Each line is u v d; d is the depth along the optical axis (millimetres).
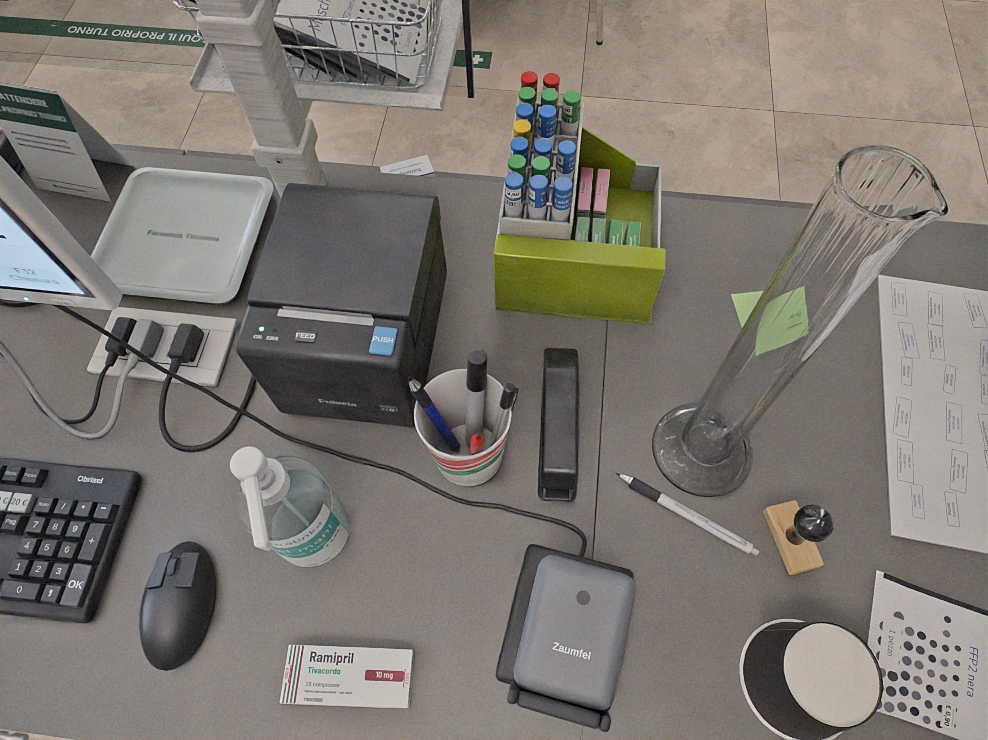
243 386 735
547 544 656
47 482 672
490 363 744
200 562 630
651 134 2146
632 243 754
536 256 682
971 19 2366
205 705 597
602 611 463
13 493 661
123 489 668
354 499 678
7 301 778
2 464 681
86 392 734
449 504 674
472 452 600
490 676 605
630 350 749
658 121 2170
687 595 633
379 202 663
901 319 758
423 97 736
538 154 663
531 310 768
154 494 683
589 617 463
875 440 699
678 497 675
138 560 654
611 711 591
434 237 687
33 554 634
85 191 847
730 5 2415
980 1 2409
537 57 2308
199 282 786
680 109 2192
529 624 467
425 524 666
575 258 680
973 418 705
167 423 717
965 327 753
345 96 738
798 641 551
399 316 607
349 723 590
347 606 633
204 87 747
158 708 597
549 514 669
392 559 651
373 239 643
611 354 747
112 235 809
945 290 775
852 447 696
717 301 775
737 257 802
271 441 706
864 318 763
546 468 642
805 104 2195
